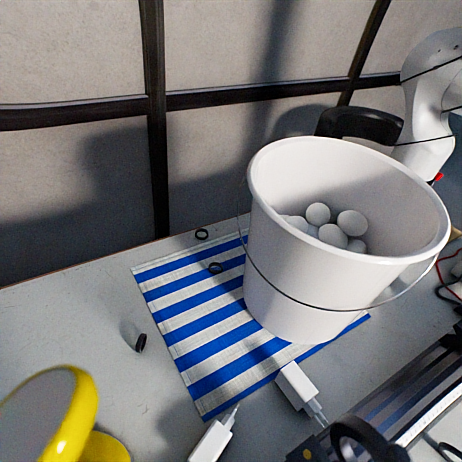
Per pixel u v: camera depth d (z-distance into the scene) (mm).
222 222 738
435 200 433
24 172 1020
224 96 1197
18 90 873
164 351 501
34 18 808
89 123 1026
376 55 1517
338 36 1321
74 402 156
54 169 1065
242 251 676
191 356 498
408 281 678
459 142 3483
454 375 445
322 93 1461
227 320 552
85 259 1408
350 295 407
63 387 171
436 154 648
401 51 1594
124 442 408
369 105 1752
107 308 542
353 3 1258
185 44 1019
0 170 980
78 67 906
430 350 506
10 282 1277
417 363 483
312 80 1392
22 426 169
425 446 456
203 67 1103
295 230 347
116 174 1205
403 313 615
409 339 574
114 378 462
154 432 420
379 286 404
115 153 1145
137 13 896
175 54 1024
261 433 435
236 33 1083
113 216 1330
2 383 442
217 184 1531
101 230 1347
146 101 1052
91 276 584
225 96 1200
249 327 548
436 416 434
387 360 539
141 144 1176
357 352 543
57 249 1291
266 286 470
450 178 2873
